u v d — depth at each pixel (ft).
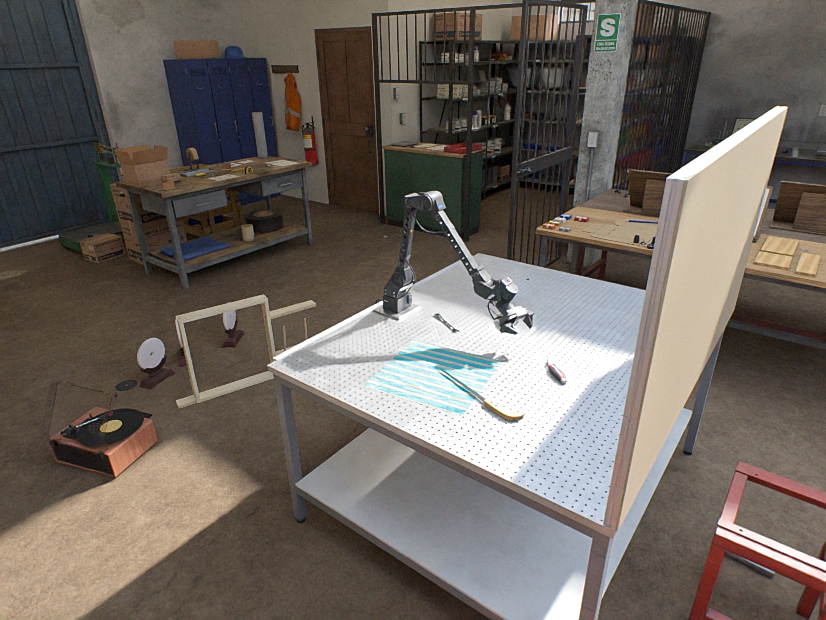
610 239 10.899
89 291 15.436
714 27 20.509
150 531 7.616
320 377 6.371
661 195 12.134
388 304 7.873
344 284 15.624
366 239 19.349
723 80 20.917
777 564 5.060
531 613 5.614
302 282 15.807
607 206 13.213
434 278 9.092
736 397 10.312
